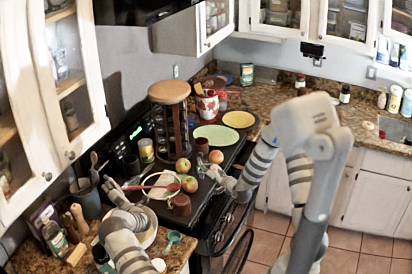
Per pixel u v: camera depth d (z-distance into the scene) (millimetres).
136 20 940
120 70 1653
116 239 848
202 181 1597
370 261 2188
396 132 2283
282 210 2537
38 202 1222
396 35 1752
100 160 1518
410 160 1864
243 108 2272
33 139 844
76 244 1313
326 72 2440
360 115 2199
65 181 1424
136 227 1090
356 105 2319
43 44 795
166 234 1387
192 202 1481
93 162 1410
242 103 2331
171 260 1273
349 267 2175
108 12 962
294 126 467
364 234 2430
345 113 2220
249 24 2162
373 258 2207
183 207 1376
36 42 767
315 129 469
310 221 526
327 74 2445
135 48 1727
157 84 1610
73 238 1295
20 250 1131
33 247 1220
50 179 895
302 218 538
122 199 1327
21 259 1134
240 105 2307
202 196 1512
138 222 1117
